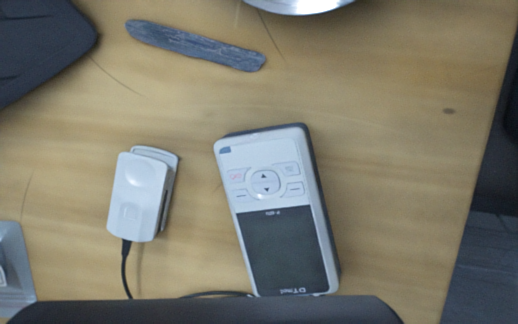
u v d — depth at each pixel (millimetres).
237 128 344
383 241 348
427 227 340
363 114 327
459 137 320
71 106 362
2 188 391
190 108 346
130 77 348
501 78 307
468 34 302
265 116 338
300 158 311
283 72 328
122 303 62
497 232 1032
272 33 323
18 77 339
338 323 56
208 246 373
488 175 1212
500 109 1166
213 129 347
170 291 390
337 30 315
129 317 57
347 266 358
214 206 363
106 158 368
